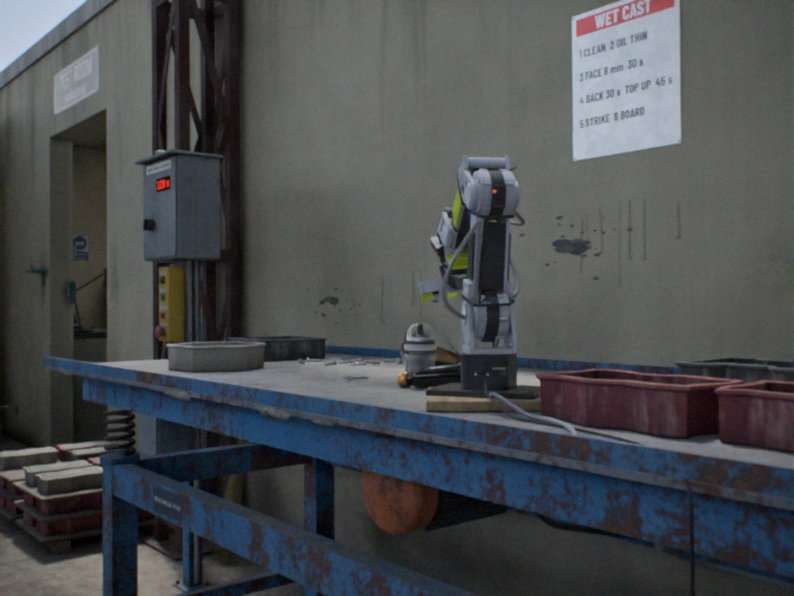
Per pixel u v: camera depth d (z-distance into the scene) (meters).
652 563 1.906
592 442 0.868
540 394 1.322
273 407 1.367
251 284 3.340
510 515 2.248
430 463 1.217
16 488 3.606
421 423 1.079
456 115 2.412
